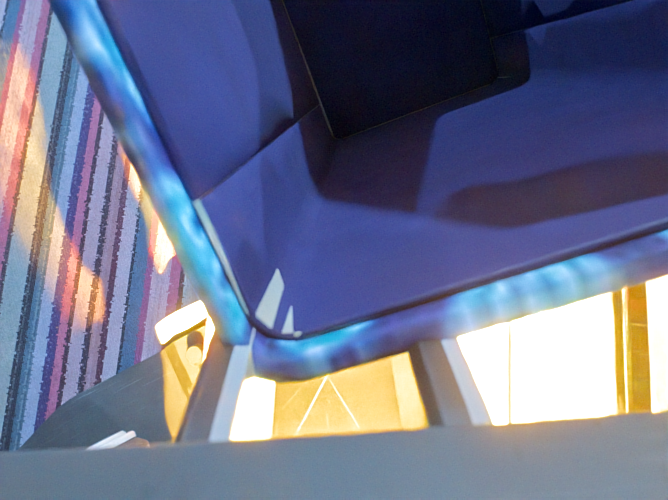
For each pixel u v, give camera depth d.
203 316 1.104
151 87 0.077
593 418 0.052
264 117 0.152
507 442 0.050
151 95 0.077
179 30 0.099
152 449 0.052
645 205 0.087
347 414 0.540
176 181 0.081
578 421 0.052
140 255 1.321
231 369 0.080
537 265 0.084
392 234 0.122
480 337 0.557
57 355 1.274
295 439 0.052
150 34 0.084
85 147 1.373
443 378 0.075
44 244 1.325
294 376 0.088
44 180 1.357
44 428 1.081
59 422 1.084
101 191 1.351
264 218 0.116
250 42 0.170
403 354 0.091
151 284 1.307
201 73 0.104
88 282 1.308
